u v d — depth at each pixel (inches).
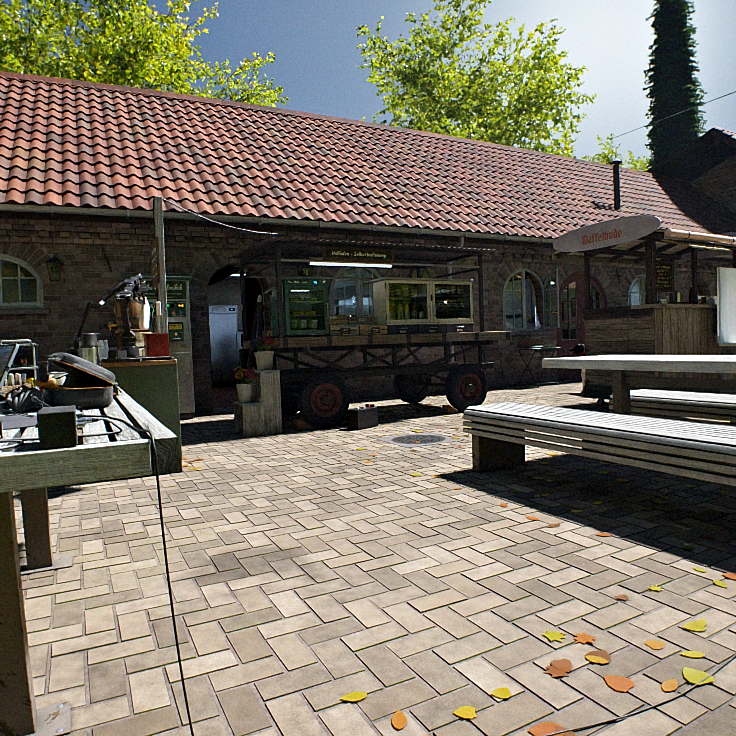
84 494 144.34
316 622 73.40
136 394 160.86
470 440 203.35
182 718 54.04
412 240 380.22
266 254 260.83
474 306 408.57
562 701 54.50
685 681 56.25
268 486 147.36
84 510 129.00
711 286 542.52
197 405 321.04
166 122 384.80
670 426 110.42
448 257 304.91
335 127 474.77
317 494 138.20
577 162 617.98
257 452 195.43
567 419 125.87
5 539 49.91
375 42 1170.96
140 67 881.85
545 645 65.47
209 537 108.49
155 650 67.34
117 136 348.44
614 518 110.40
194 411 294.89
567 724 51.16
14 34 763.49
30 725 51.01
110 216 283.34
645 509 114.21
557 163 591.46
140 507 130.59
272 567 92.75
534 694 56.20
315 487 144.52
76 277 290.45
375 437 217.86
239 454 193.01
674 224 545.61
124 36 812.70
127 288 155.34
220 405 361.73
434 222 375.62
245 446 208.43
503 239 395.75
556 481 140.63
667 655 61.30
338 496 135.06
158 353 164.99
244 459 184.17
